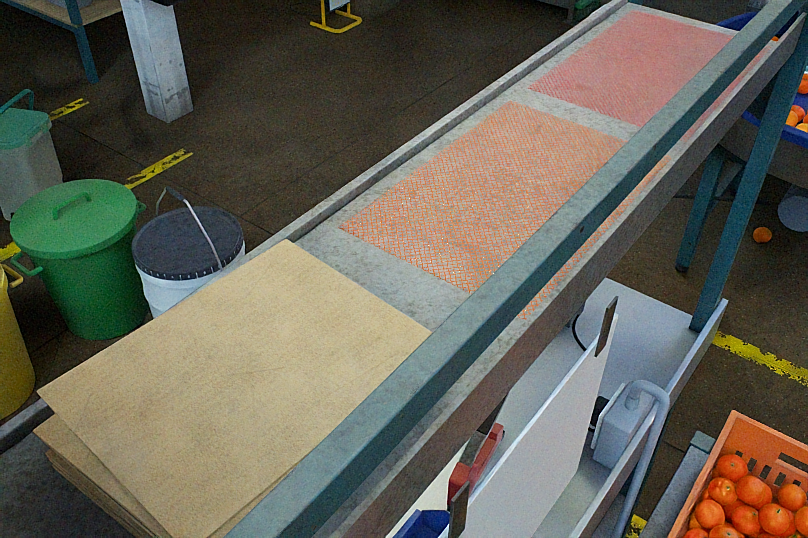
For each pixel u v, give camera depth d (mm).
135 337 574
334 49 4165
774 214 3041
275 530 341
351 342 571
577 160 847
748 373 2401
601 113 926
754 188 1201
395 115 3628
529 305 669
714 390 2348
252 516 346
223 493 472
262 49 4162
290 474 363
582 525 1045
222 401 528
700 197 2552
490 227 754
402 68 3994
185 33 4320
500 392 574
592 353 694
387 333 578
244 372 548
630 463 1170
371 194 795
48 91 3794
